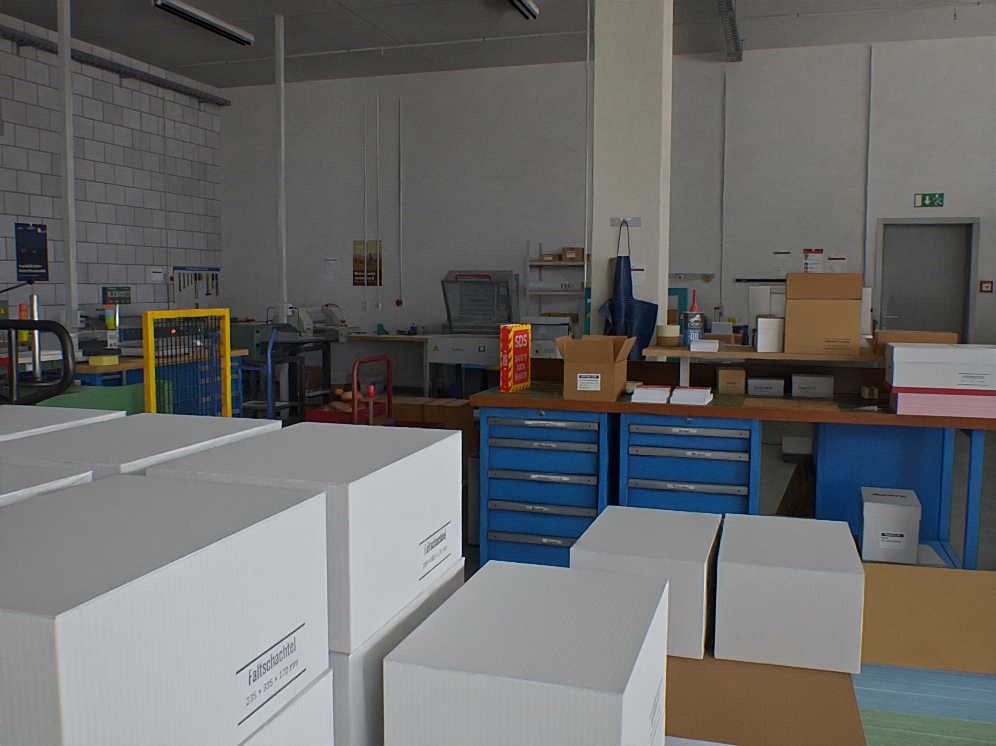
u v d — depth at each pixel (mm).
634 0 5609
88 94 9814
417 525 1035
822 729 1267
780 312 10173
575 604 1017
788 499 4655
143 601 581
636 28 5621
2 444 1054
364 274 11696
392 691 862
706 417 3742
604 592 1057
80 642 526
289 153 11875
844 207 9870
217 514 739
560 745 814
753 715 1311
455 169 11196
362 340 11683
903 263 9889
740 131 10132
